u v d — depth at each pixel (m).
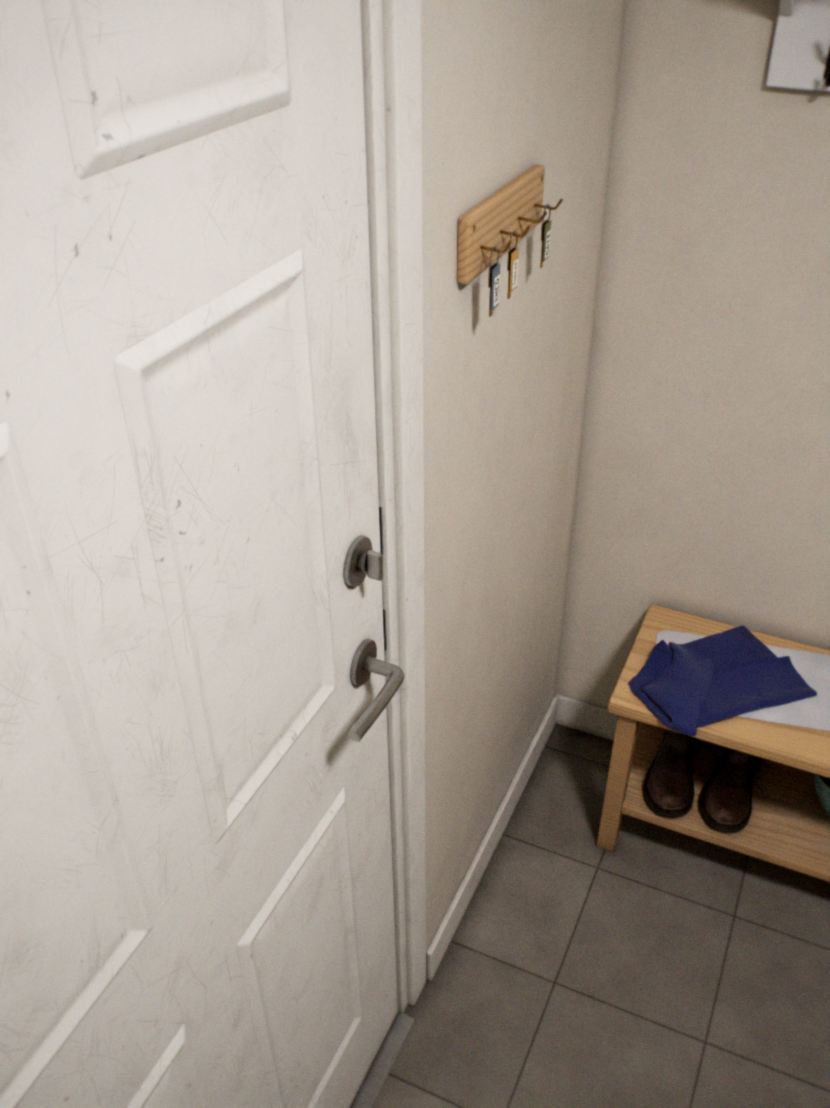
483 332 1.302
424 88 0.966
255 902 1.117
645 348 1.847
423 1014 1.853
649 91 1.597
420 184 1.003
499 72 1.133
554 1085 1.741
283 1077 1.345
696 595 2.104
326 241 0.900
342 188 0.902
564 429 1.852
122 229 0.649
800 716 1.855
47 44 0.553
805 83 1.479
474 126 1.104
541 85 1.274
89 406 0.662
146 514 0.750
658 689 1.887
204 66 0.677
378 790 1.422
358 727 1.132
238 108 0.720
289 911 1.203
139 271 0.675
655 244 1.731
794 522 1.911
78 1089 0.860
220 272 0.761
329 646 1.118
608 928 2.002
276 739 1.057
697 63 1.544
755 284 1.695
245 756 0.991
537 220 1.260
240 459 0.845
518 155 1.259
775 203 1.609
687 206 1.672
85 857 0.777
